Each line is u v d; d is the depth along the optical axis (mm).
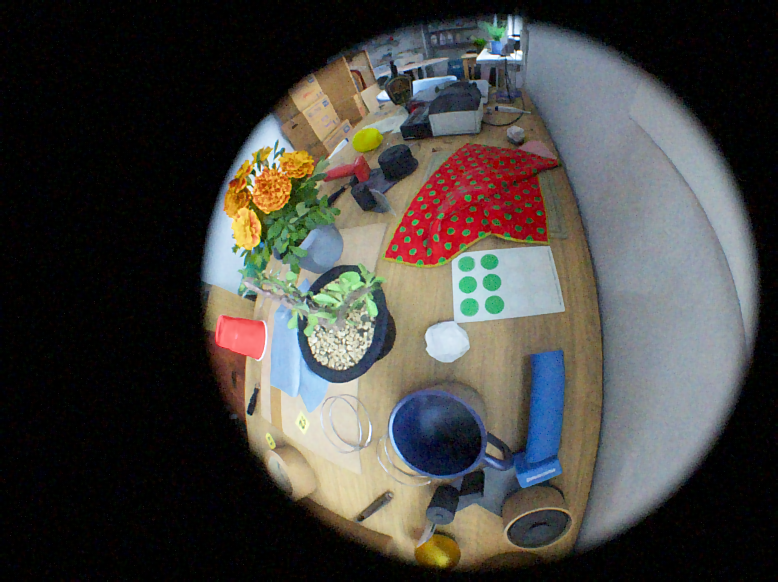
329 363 161
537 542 101
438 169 349
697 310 93
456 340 206
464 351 224
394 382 229
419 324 253
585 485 163
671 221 117
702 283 89
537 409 176
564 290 258
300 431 193
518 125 419
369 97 1410
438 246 273
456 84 509
